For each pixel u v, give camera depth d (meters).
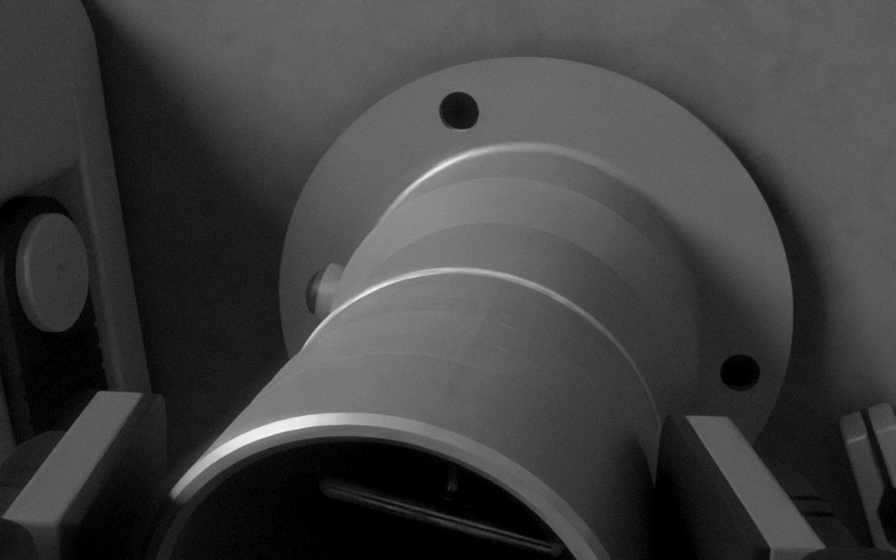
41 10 0.196
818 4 0.190
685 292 0.181
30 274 0.189
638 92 0.192
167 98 0.215
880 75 0.191
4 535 0.091
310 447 0.163
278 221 0.218
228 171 0.217
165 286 0.227
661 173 0.195
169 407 0.234
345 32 0.206
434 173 0.202
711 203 0.195
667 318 0.174
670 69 0.197
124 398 0.126
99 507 0.103
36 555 0.088
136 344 0.225
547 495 0.105
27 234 0.191
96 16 0.213
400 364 0.118
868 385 0.207
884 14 0.188
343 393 0.111
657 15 0.195
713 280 0.199
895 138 0.194
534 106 0.196
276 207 0.218
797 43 0.192
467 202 0.176
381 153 0.204
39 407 0.195
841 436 0.210
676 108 0.192
